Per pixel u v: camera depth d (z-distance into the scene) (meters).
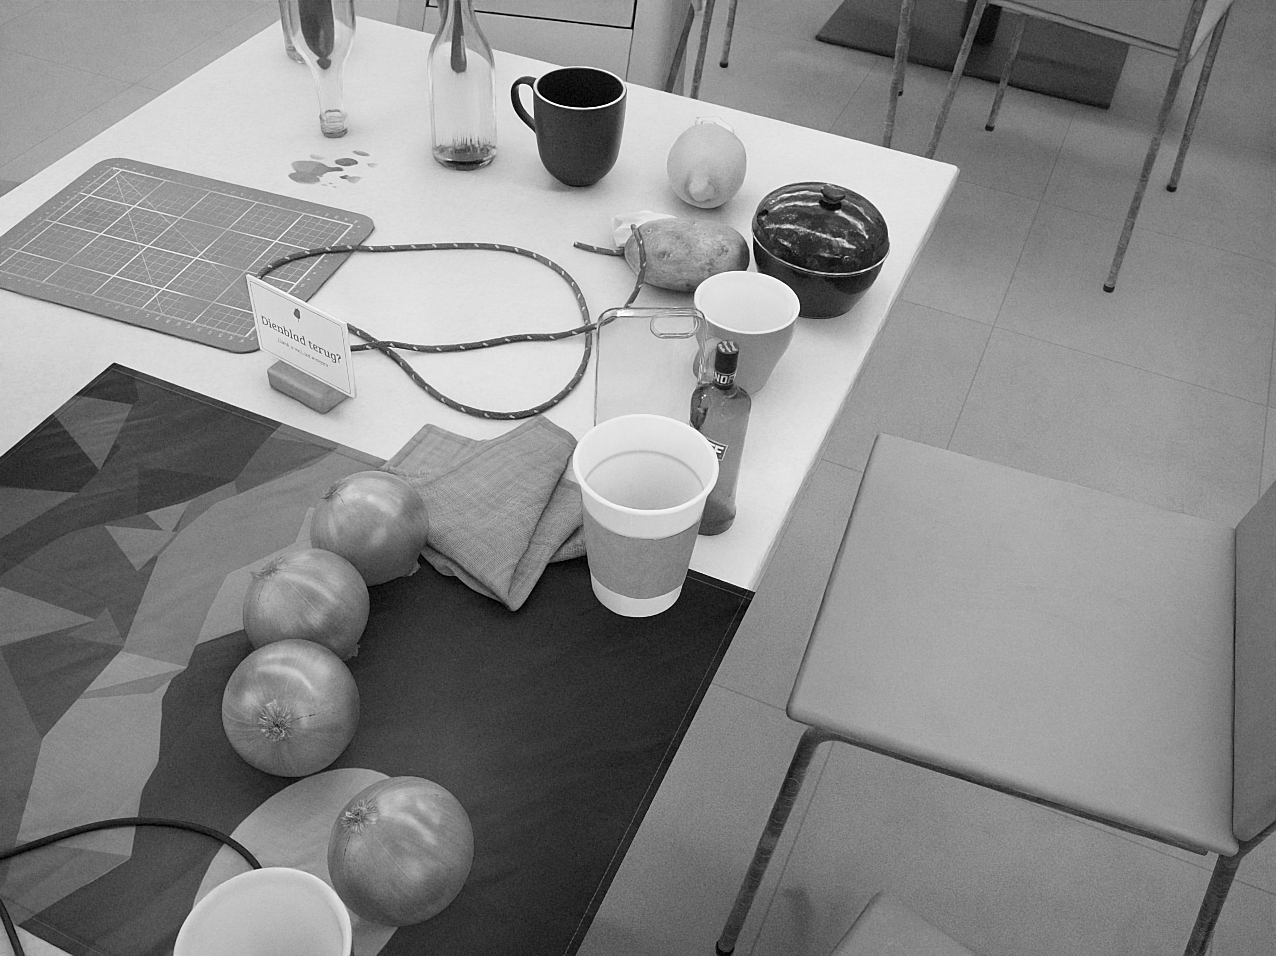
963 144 2.834
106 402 0.953
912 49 3.141
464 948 0.657
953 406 2.158
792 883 1.497
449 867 0.629
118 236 1.111
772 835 1.252
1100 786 1.075
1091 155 2.830
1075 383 2.222
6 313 1.028
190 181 1.182
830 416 0.985
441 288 1.082
